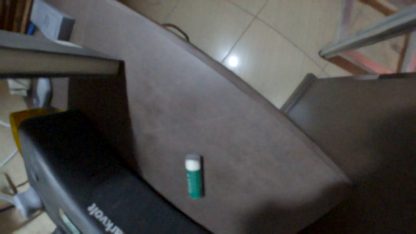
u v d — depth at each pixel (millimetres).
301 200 118
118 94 148
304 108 428
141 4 681
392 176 93
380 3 369
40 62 62
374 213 89
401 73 136
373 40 232
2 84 254
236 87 116
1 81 256
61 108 196
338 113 255
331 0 446
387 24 174
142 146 152
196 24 634
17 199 90
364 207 103
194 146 135
